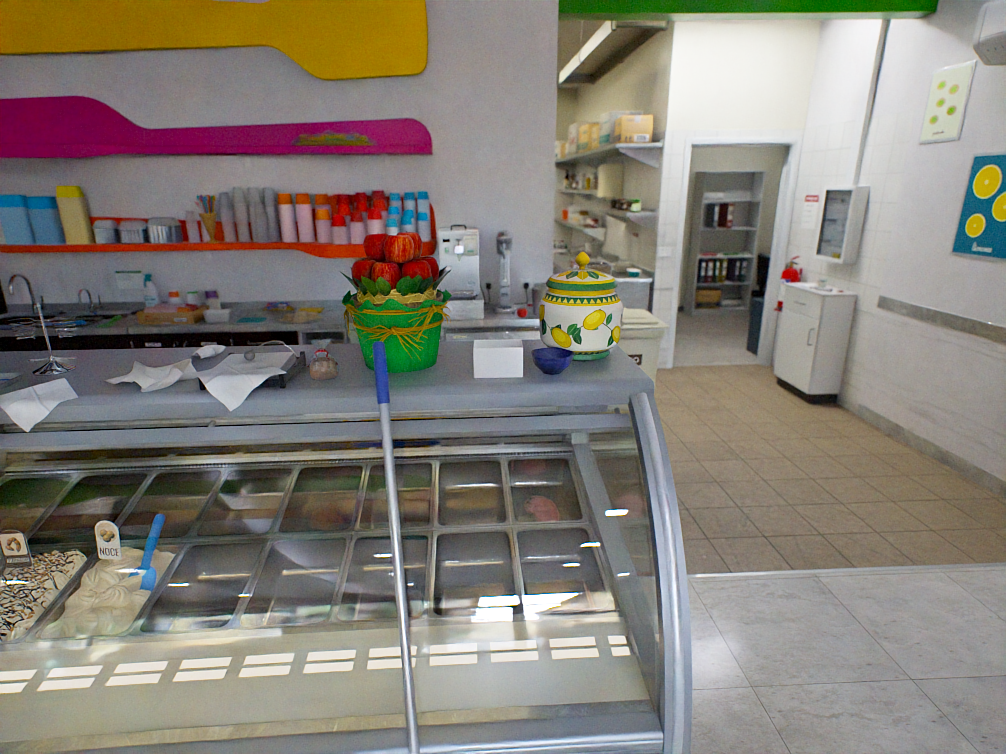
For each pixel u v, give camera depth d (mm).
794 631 2462
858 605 2612
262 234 4002
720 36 5088
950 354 3823
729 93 5229
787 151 5492
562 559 1945
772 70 5195
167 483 2175
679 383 5509
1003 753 1949
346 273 4160
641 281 5710
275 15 3584
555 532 1917
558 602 1779
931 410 3988
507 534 1890
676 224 5534
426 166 3978
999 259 3461
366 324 1516
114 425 2170
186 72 3728
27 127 3728
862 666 2287
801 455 4037
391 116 3873
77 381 1512
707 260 8099
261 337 3704
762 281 7609
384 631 1541
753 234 8095
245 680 1413
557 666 1444
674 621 1263
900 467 3860
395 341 1513
